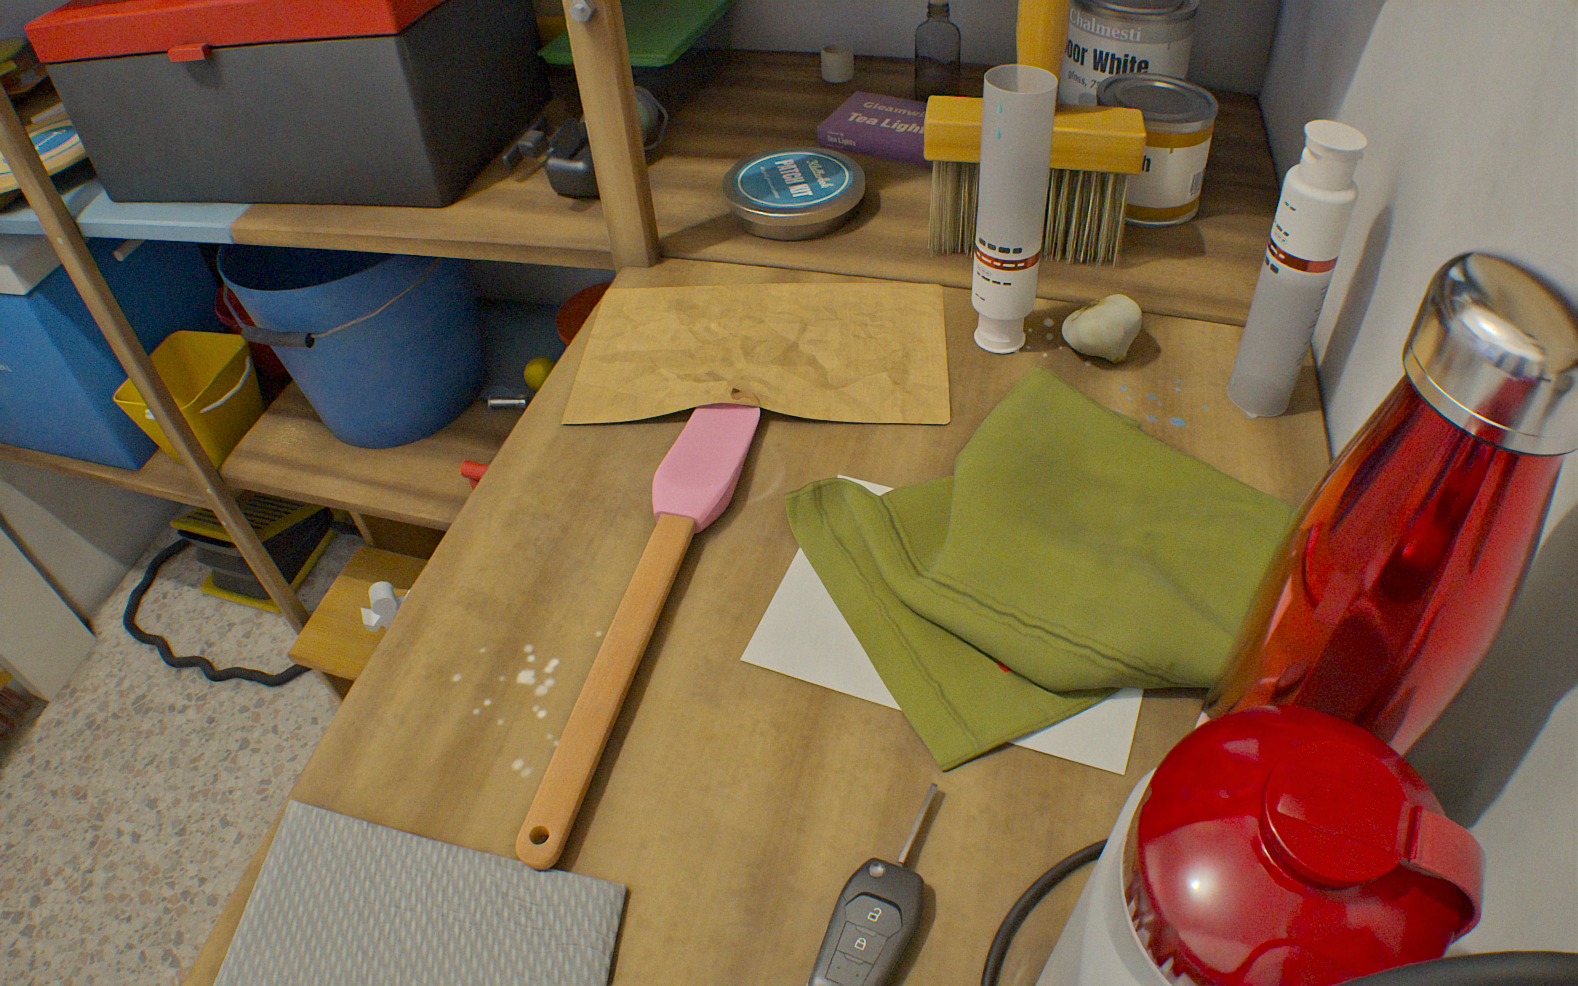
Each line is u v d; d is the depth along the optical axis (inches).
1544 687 10.49
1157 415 21.83
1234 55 33.05
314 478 42.60
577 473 21.54
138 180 32.51
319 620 49.80
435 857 15.20
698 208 29.16
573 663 18.04
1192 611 16.35
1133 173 23.60
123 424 45.78
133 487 47.07
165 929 46.73
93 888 48.28
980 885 14.67
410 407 42.28
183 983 13.74
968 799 15.73
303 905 14.58
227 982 13.62
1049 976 10.89
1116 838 9.25
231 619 62.04
